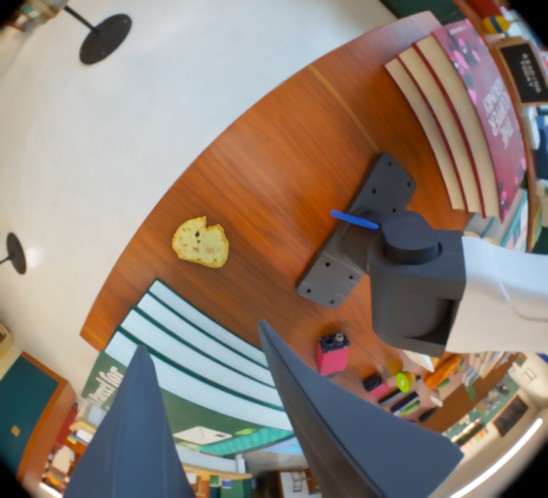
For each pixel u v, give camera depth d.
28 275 0.918
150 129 0.776
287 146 0.187
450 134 0.151
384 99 0.173
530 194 0.524
